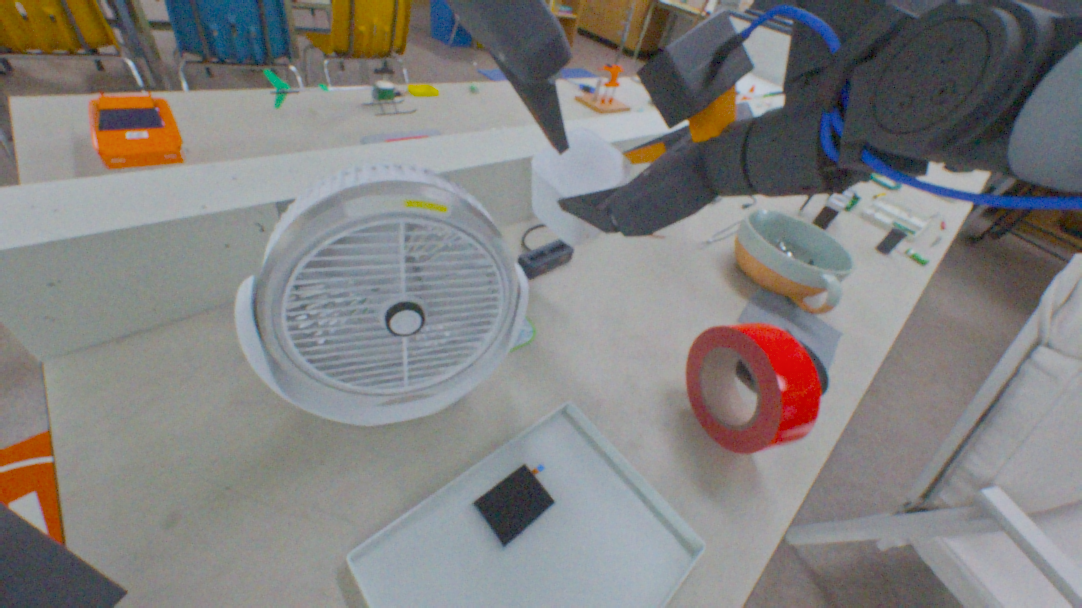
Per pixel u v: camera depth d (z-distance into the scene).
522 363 0.493
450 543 0.339
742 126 0.280
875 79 0.191
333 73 3.121
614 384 0.498
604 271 0.664
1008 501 0.752
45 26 1.453
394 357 0.364
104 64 2.476
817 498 1.304
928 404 1.738
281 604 0.292
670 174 0.298
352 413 0.377
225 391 0.395
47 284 0.350
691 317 0.623
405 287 0.312
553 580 0.334
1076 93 0.133
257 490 0.340
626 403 0.481
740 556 0.380
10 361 1.112
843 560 1.175
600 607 0.327
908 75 0.177
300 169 0.484
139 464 0.337
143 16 1.810
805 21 0.223
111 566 0.288
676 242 0.778
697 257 0.754
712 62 0.272
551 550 0.350
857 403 0.559
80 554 0.290
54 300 0.360
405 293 0.296
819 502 1.295
